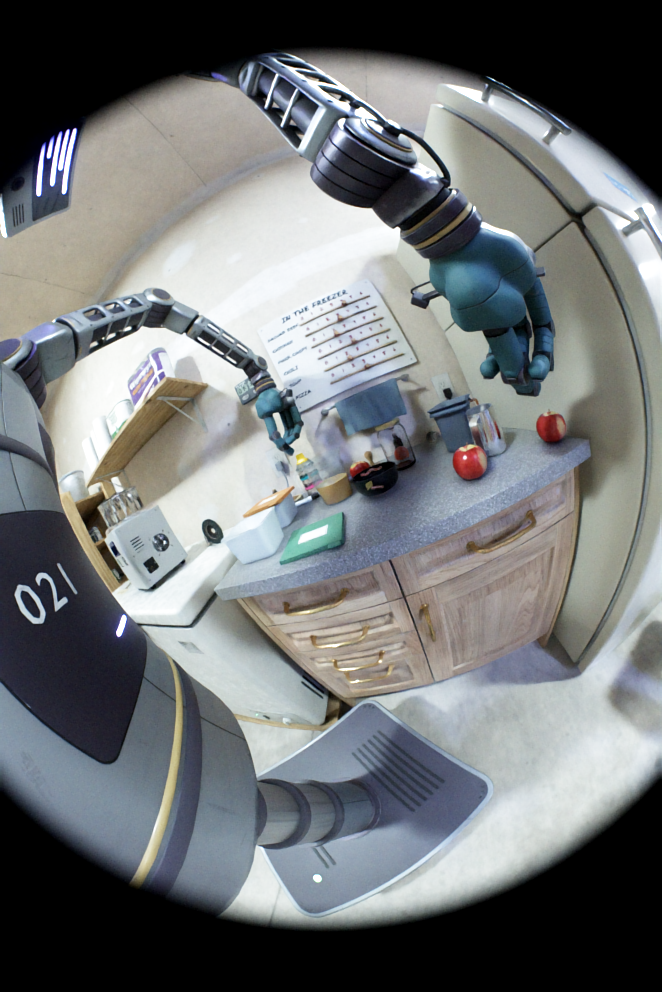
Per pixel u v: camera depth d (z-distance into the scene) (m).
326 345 0.794
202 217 0.548
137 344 0.868
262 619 0.513
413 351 0.763
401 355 0.766
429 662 0.510
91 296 0.669
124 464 1.092
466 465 0.361
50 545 0.069
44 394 0.161
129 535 0.585
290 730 0.633
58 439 1.225
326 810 0.112
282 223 0.583
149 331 0.838
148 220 0.431
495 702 0.411
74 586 0.076
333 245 0.623
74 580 0.079
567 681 0.277
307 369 0.836
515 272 0.087
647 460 0.112
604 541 0.248
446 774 0.184
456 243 0.091
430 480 0.484
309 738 0.574
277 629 0.519
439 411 0.533
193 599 0.462
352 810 0.126
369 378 0.817
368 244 0.602
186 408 0.963
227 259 0.678
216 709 0.130
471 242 0.086
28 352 0.090
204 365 0.884
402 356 0.767
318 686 0.715
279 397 0.735
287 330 0.788
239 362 0.684
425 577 0.408
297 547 0.458
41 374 0.138
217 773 0.058
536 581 0.381
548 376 0.312
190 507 1.141
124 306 0.269
